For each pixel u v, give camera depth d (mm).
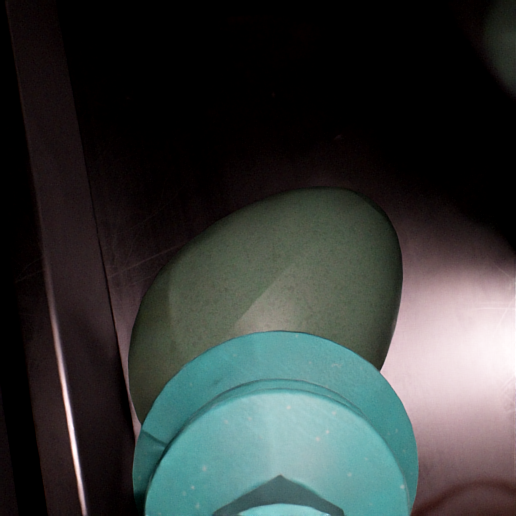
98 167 241
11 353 437
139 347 171
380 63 227
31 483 556
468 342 208
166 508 72
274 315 160
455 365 208
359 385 86
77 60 249
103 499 200
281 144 229
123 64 245
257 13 238
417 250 215
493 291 209
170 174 235
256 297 161
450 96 220
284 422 73
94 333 219
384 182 220
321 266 166
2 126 216
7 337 609
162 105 240
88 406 206
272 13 237
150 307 171
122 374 228
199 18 242
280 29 235
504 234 210
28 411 530
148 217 235
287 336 86
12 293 1203
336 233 172
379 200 220
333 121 227
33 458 582
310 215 173
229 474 71
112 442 212
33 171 213
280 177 227
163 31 244
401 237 217
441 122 220
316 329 162
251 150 231
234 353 85
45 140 223
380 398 87
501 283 208
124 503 210
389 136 222
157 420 85
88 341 215
